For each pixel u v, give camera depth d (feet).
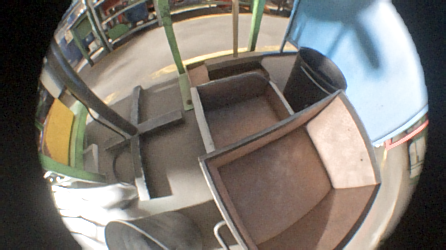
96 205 0.699
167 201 1.104
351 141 0.794
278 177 1.220
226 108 1.689
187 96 1.792
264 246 0.740
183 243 0.493
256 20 1.556
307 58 1.531
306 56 1.502
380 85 0.661
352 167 0.785
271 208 1.047
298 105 1.615
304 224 0.798
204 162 0.480
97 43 2.286
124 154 1.292
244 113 1.668
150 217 0.644
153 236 0.361
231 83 1.333
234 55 1.632
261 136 0.579
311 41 1.599
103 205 0.774
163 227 0.549
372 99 0.869
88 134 1.292
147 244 0.563
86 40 3.319
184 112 1.683
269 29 3.430
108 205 0.818
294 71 1.397
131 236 0.461
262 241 0.837
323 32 1.259
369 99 0.926
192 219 1.035
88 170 0.955
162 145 1.434
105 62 2.528
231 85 1.365
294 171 1.251
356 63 0.962
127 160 1.261
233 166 1.266
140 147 1.265
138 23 2.842
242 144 0.535
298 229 0.772
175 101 1.763
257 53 1.761
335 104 0.916
